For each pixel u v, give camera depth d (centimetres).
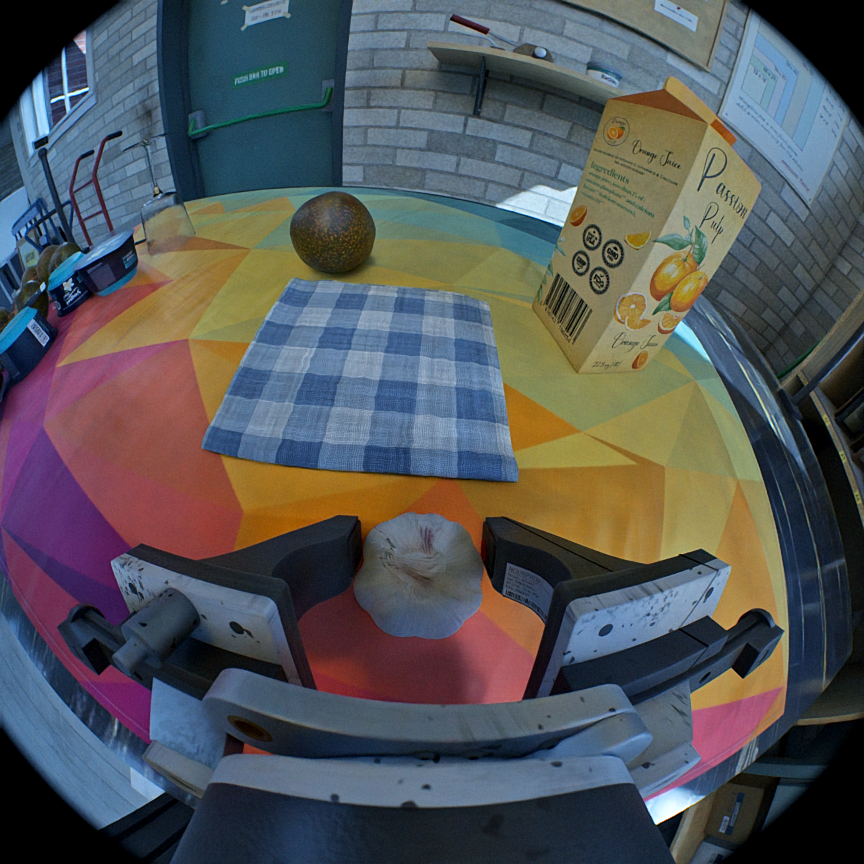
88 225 82.2
